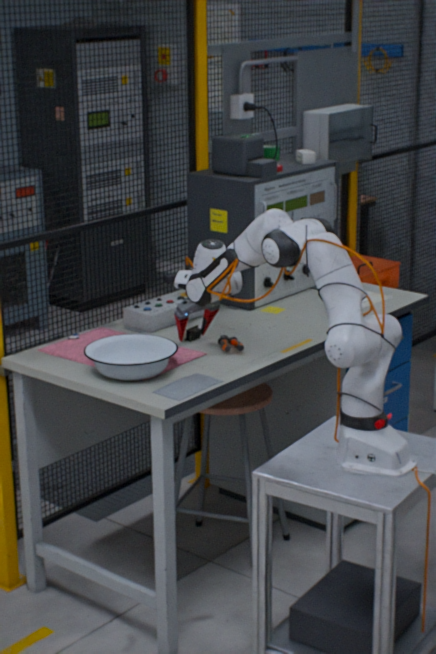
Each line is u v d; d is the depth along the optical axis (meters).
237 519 3.733
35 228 6.241
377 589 2.882
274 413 4.104
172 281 3.569
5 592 3.729
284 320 3.850
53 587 3.756
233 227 3.916
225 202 3.913
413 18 5.079
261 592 3.102
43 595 3.709
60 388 3.643
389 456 2.976
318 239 2.964
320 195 4.163
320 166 4.134
